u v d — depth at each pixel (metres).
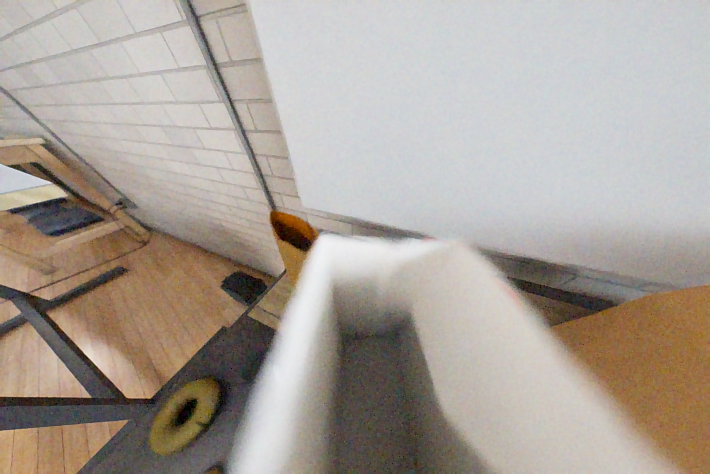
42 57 0.596
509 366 0.068
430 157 0.200
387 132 0.200
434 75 0.154
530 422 0.061
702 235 0.157
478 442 0.087
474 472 0.091
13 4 0.487
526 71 0.134
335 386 0.178
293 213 0.640
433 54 0.146
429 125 0.180
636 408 0.167
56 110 0.824
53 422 0.452
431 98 0.166
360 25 0.151
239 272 1.055
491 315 0.078
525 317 0.063
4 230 1.675
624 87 0.122
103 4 0.386
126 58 0.461
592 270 0.215
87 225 1.452
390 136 0.201
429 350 0.144
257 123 0.439
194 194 0.856
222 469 0.183
